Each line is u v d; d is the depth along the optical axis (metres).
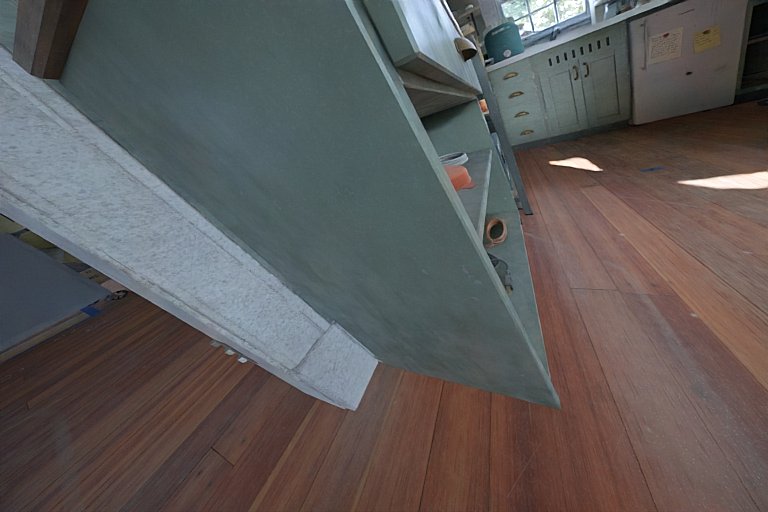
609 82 1.393
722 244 0.490
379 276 0.248
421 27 0.137
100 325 1.092
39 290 1.148
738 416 0.268
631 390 0.317
